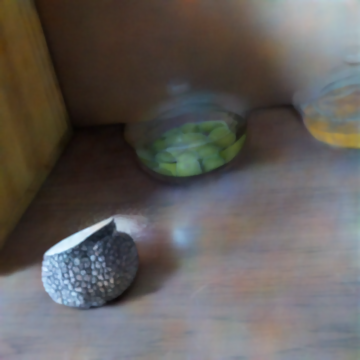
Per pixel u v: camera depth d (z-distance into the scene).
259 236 0.631
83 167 0.794
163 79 0.826
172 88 0.829
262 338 0.533
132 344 0.555
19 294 0.634
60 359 0.558
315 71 0.789
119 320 0.580
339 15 0.759
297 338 0.526
